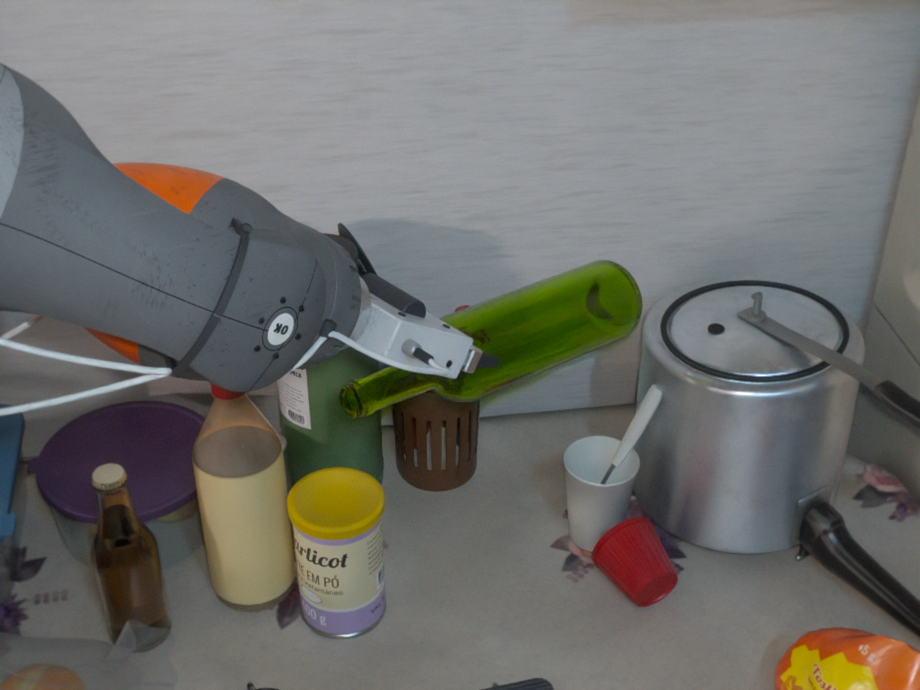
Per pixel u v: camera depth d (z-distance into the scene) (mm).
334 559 1169
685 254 1412
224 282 718
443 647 1224
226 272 718
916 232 1345
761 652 1219
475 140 1292
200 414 1438
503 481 1422
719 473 1260
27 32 1159
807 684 1126
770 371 1215
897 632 1239
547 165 1321
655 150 1330
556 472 1434
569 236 1376
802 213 1404
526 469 1437
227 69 1209
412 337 908
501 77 1257
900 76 1323
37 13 1151
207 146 1252
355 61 1224
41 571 1303
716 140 1334
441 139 1286
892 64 1313
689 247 1407
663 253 1407
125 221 679
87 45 1175
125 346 775
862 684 1081
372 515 1162
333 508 1172
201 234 709
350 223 1326
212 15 1177
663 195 1364
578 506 1296
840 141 1358
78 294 679
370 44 1217
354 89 1241
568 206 1354
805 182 1381
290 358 786
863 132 1355
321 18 1195
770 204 1391
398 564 1316
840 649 1103
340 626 1221
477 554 1328
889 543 1331
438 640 1231
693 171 1352
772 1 1253
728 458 1247
